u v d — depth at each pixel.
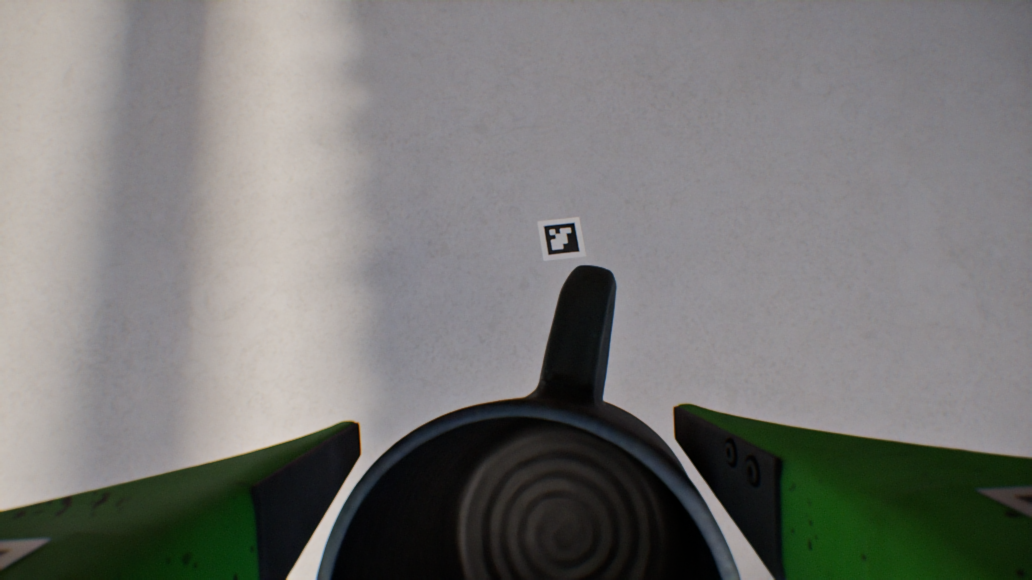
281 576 0.088
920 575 0.055
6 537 0.061
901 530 0.058
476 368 0.525
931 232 0.592
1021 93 0.652
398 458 0.119
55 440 0.487
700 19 0.660
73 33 0.612
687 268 0.565
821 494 0.073
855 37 0.664
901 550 0.058
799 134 0.620
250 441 0.495
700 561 0.146
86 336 0.515
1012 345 0.558
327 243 0.554
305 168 0.577
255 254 0.547
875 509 0.063
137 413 0.498
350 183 0.575
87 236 0.544
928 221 0.595
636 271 0.562
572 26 0.648
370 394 0.513
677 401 0.525
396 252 0.555
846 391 0.536
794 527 0.080
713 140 0.612
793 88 0.638
